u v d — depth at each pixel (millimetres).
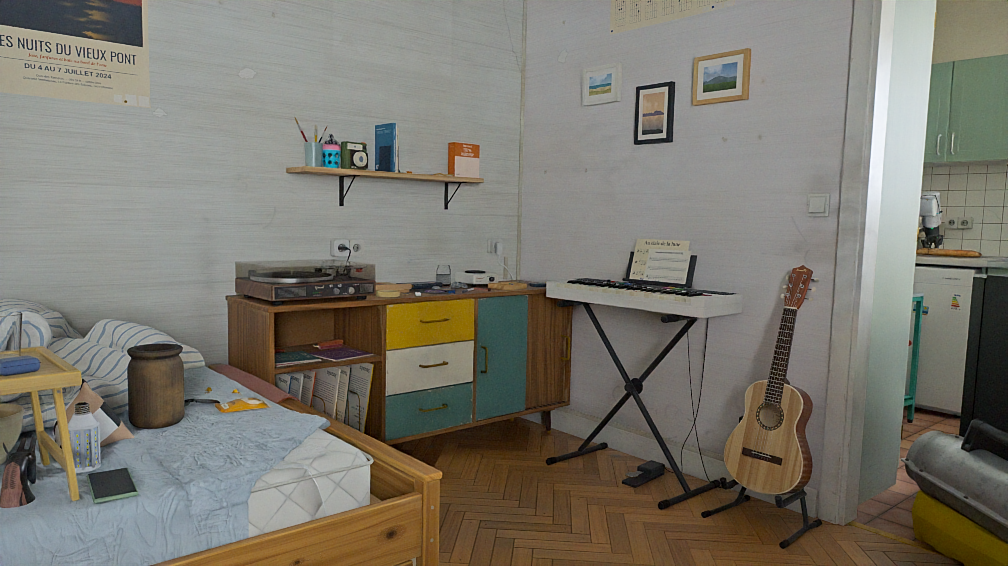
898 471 3110
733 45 2774
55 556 1200
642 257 3070
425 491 1643
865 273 2457
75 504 1264
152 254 2606
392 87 3193
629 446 3248
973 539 2197
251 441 1618
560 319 3444
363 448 1846
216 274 2763
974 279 2645
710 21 2846
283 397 2249
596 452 3268
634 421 3238
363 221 3159
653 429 2846
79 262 2457
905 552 2339
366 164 3018
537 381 3380
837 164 2490
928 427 3802
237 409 1852
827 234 2528
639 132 3116
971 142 4048
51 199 2387
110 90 2468
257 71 2795
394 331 2807
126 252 2550
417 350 2887
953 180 4408
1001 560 2115
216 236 2750
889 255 2700
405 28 3209
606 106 3278
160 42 2560
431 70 3319
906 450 3403
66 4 2359
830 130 2503
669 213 3039
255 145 2816
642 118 3099
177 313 2682
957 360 3915
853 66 2418
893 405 2861
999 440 2211
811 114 2552
